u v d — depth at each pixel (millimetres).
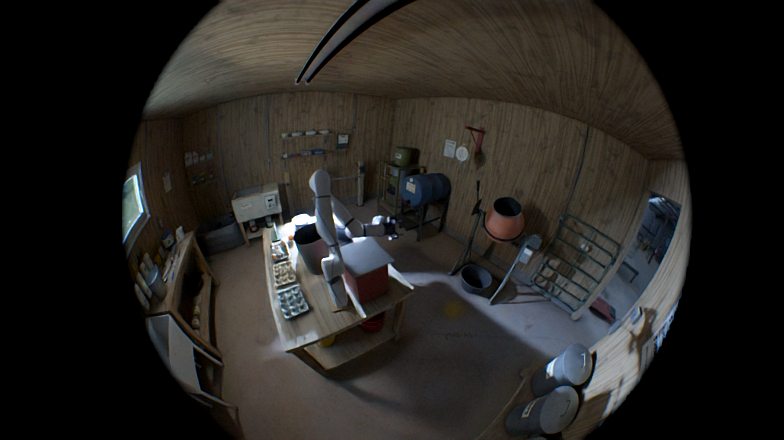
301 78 1249
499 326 1614
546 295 1944
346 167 3493
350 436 513
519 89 1214
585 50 215
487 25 440
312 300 887
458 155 2246
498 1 232
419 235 2921
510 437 337
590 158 1213
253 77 953
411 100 3128
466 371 1167
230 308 1173
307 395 765
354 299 959
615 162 934
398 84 2090
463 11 378
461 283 2165
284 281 943
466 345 1430
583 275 1468
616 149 874
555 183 1670
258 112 1867
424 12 441
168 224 693
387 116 3531
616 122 572
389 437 563
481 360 1260
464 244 3039
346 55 1019
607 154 1003
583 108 828
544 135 1614
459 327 1630
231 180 1992
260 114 1910
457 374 1146
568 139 1379
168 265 456
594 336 1084
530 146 1808
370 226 945
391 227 1060
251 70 773
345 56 1039
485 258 2733
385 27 611
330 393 855
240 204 1837
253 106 1750
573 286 1590
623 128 543
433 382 1081
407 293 1054
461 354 1340
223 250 1864
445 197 3139
